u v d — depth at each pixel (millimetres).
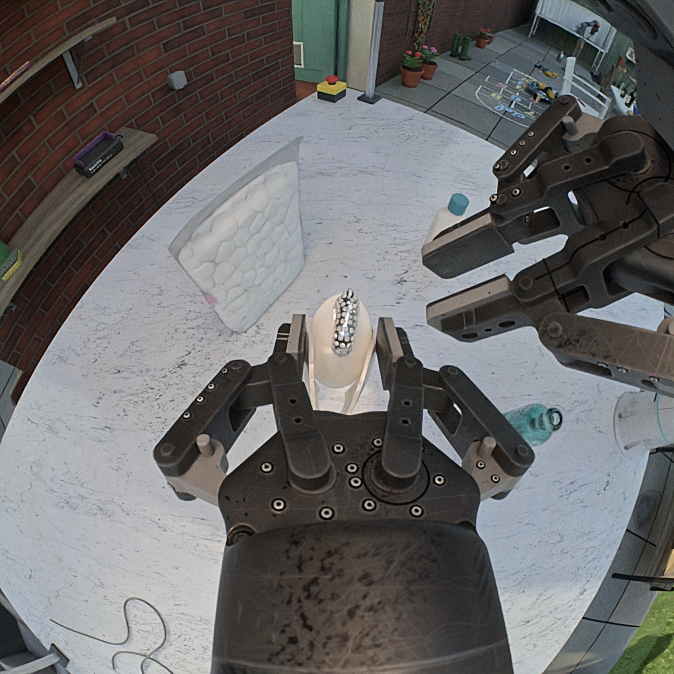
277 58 1292
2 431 1143
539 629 363
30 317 922
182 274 599
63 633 284
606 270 85
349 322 149
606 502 455
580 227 102
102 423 484
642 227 60
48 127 584
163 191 1305
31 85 399
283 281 558
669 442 378
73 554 380
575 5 3078
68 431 471
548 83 2977
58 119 601
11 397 1184
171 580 395
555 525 446
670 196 50
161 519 435
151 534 423
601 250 71
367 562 50
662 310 631
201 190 685
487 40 3058
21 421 463
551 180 88
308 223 650
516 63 3151
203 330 558
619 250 67
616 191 72
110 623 333
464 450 125
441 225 541
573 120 91
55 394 494
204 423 106
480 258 132
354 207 671
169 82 903
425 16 1970
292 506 85
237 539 75
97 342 540
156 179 1221
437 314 122
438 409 143
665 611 769
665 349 55
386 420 115
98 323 555
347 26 1710
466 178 730
